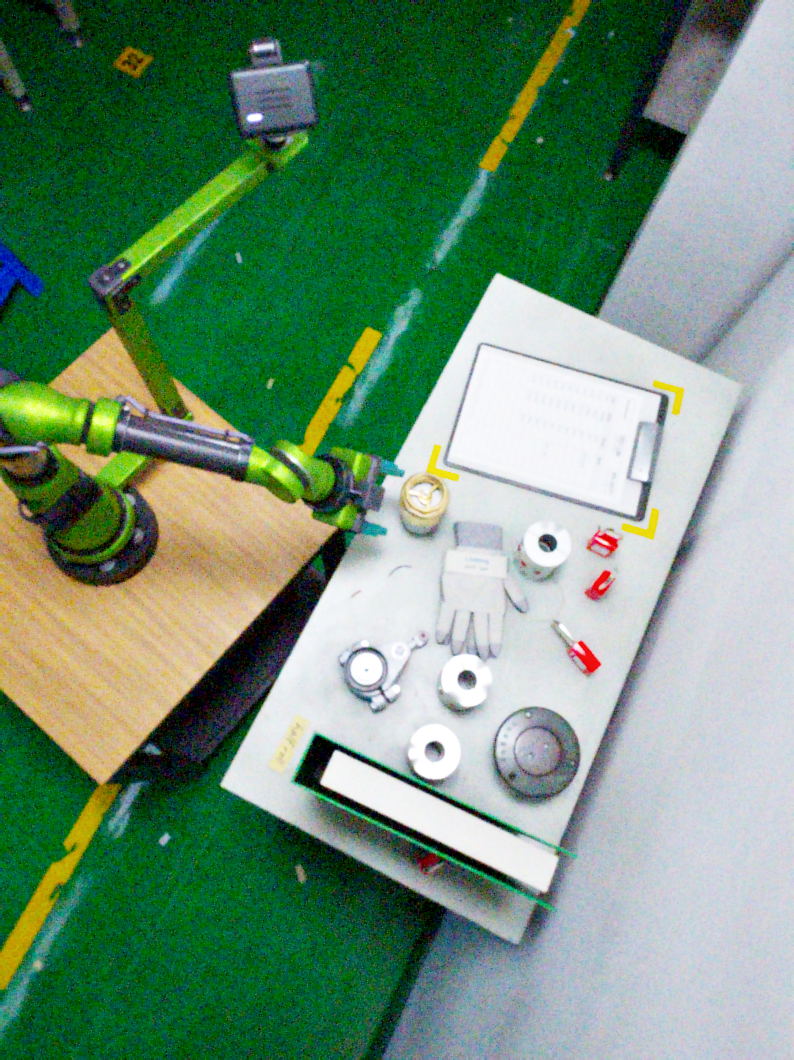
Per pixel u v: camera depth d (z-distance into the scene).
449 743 1.019
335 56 2.620
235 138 2.504
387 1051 1.649
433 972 1.577
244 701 1.853
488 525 1.186
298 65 0.855
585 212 2.485
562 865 1.091
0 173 2.425
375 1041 1.764
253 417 2.228
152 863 1.882
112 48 2.586
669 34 2.019
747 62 1.234
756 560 0.924
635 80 2.650
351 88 2.584
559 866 1.102
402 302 2.359
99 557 1.209
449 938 1.582
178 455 0.838
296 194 2.453
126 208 2.409
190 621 1.284
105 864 1.877
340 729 1.103
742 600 0.907
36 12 2.615
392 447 2.221
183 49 2.598
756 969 0.551
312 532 1.337
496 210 2.471
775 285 1.523
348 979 1.831
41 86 2.528
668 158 2.562
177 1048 1.775
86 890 1.859
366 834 1.065
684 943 0.665
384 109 2.565
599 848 0.978
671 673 1.028
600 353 1.296
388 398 2.265
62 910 1.844
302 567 1.325
